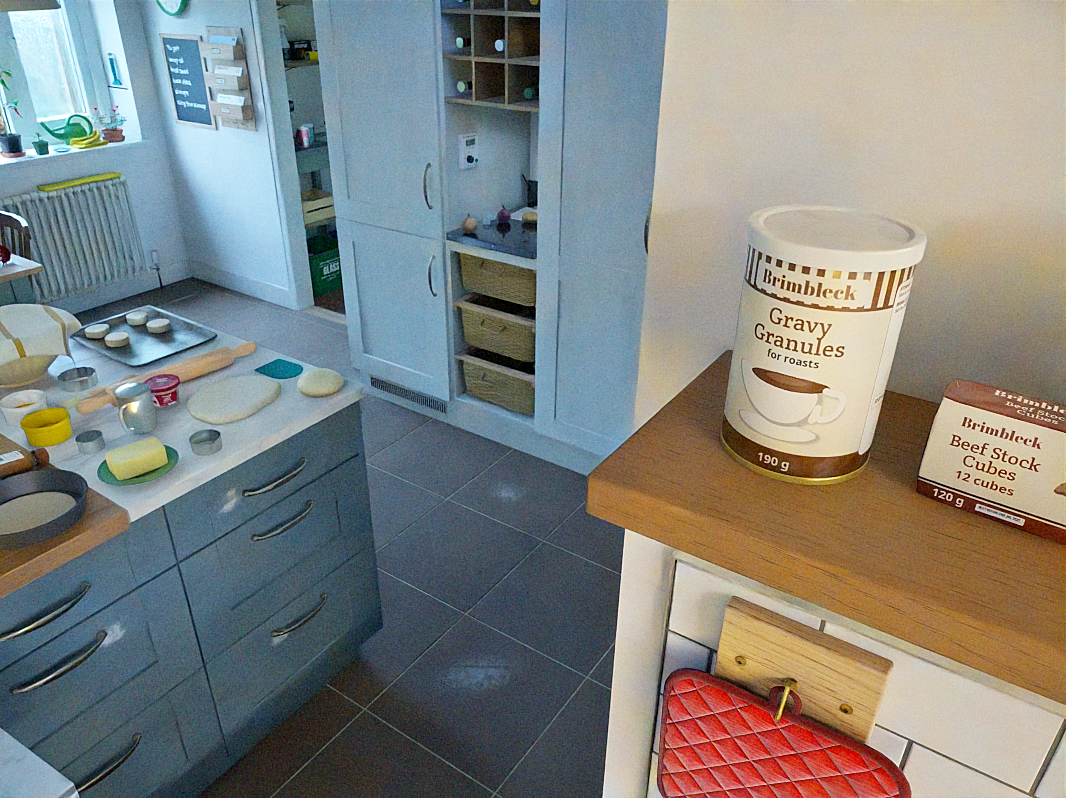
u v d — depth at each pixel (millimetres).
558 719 2163
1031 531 360
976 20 391
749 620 586
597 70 2463
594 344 2883
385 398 3758
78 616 1464
